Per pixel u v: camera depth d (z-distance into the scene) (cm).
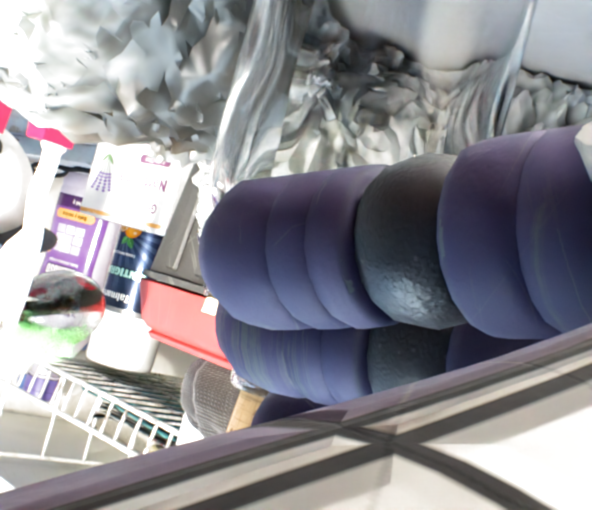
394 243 7.2
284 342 9.5
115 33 25.3
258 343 9.6
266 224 8.0
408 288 7.2
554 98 31.0
